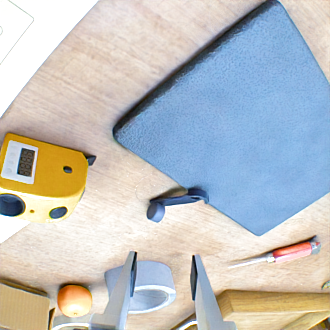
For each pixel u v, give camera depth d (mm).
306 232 567
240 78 304
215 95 312
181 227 480
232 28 281
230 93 313
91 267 513
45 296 544
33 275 504
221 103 319
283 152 383
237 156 373
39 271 499
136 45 284
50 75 287
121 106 325
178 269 565
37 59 268
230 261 581
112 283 505
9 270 485
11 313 464
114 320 163
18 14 237
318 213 532
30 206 286
